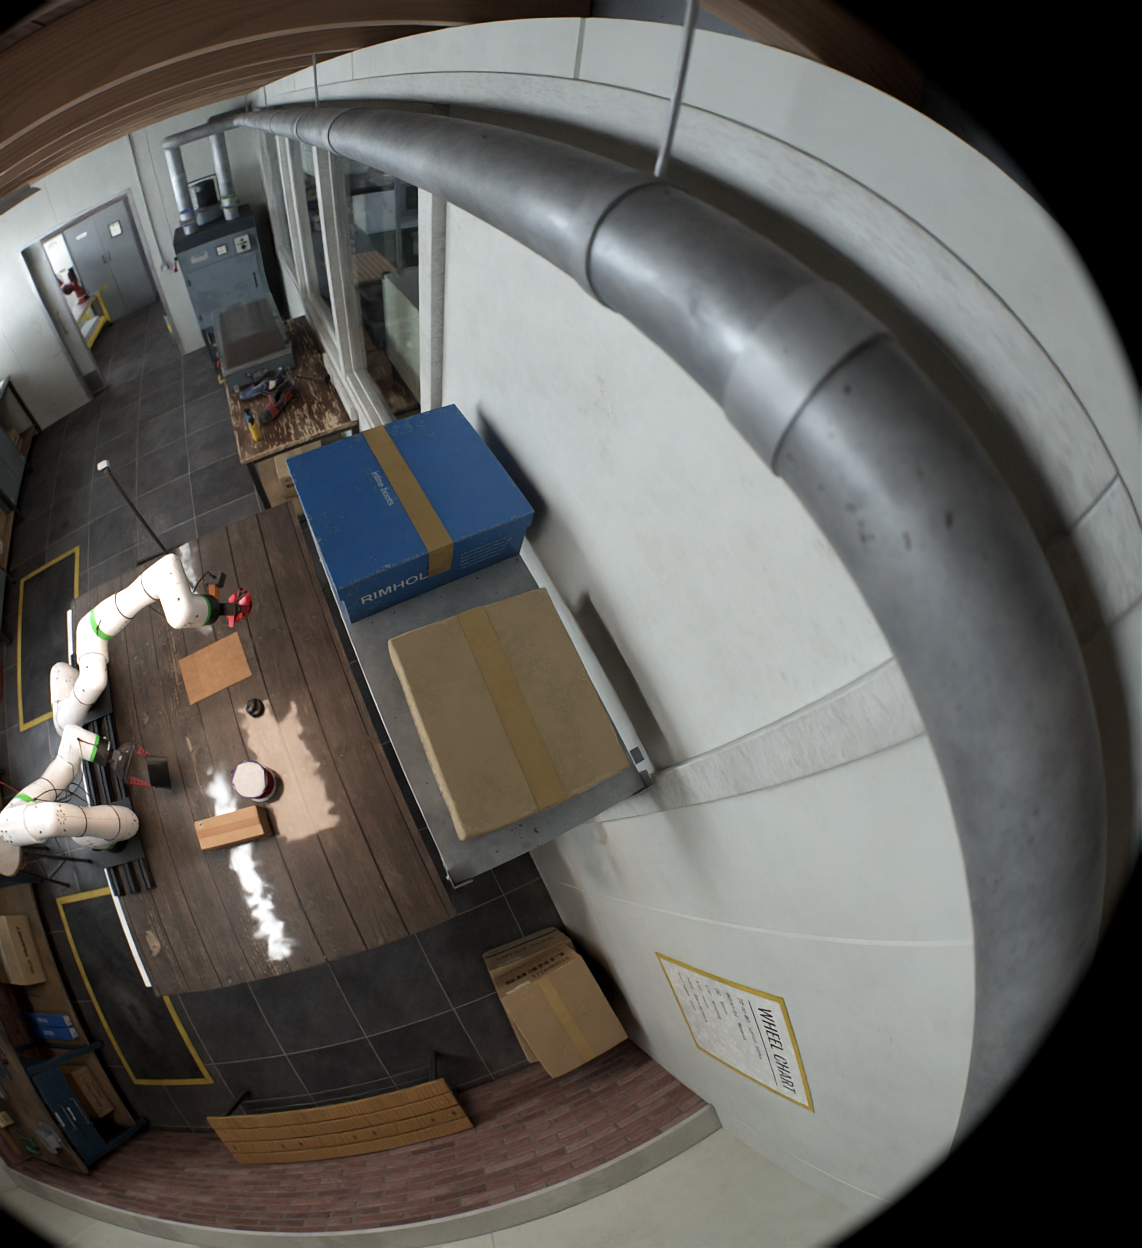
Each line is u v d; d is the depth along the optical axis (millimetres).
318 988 1955
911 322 173
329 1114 1297
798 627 433
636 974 1273
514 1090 1550
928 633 141
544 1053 1324
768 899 547
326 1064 1739
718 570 538
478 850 778
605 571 810
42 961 1634
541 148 260
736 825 607
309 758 1698
